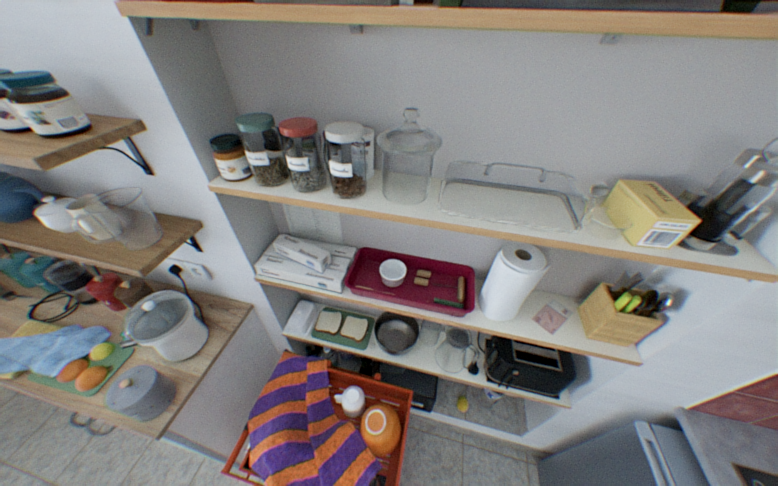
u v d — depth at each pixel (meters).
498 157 0.638
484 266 0.881
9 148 0.474
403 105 0.612
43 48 0.537
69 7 0.470
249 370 1.155
